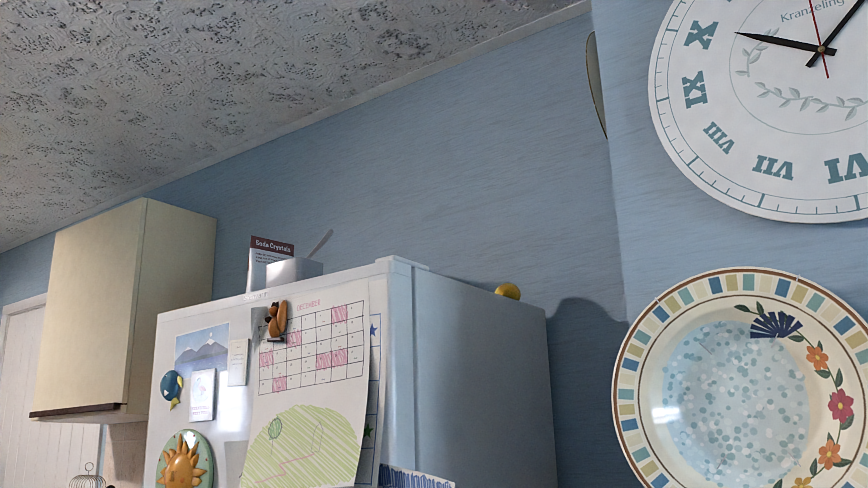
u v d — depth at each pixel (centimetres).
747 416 83.5
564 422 158.2
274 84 210.9
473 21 183.2
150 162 262.3
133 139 243.2
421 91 208.9
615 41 107.5
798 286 79.6
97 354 225.6
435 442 118.5
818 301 78.1
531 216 176.1
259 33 185.3
